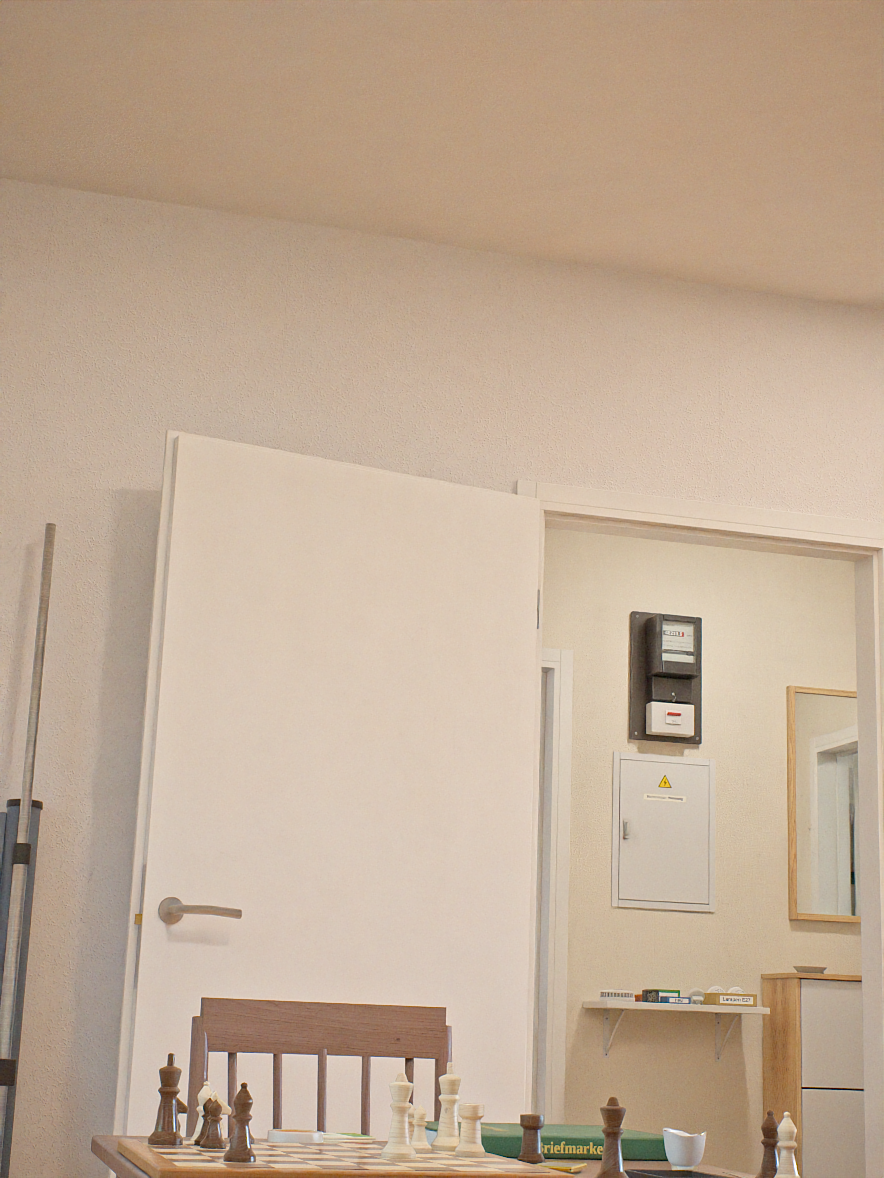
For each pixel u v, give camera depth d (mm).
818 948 5918
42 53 3436
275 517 3731
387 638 3796
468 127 3657
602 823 5815
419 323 4144
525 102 3551
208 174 3902
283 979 3542
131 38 3372
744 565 6156
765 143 3678
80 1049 3597
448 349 4149
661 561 6076
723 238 4120
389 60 3415
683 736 5917
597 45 3337
